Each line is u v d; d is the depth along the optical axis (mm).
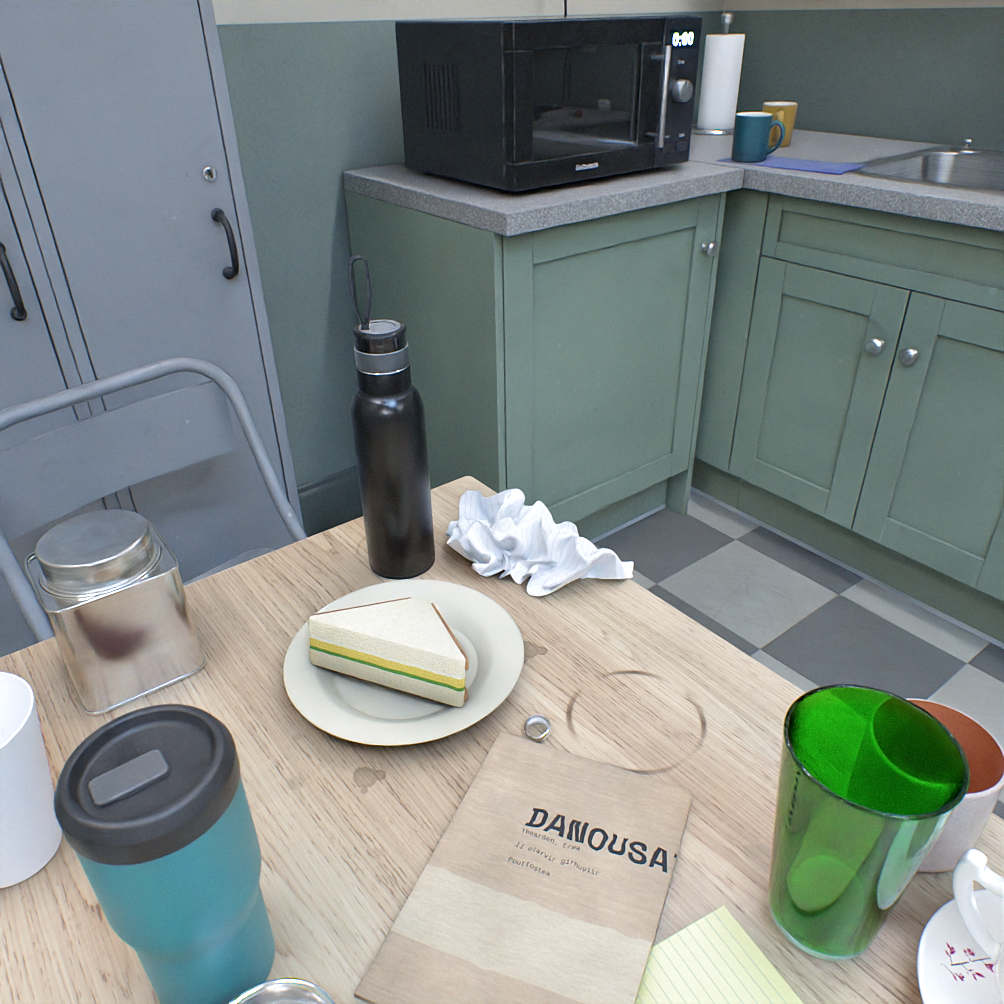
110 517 655
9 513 1070
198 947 406
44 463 1089
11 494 1065
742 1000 445
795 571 2024
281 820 559
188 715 410
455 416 1788
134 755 397
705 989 450
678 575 2016
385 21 1766
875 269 1648
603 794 567
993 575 1666
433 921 490
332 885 516
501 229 1442
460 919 491
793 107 1957
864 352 1727
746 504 2219
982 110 1925
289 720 637
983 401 1573
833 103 2198
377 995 453
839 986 458
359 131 1830
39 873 527
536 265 1566
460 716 615
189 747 400
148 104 1140
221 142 1220
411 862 529
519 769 587
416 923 489
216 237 1272
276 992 434
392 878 520
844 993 455
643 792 568
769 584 1978
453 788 579
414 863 529
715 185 1720
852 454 1832
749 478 2095
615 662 687
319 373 2017
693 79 1671
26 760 487
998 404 1553
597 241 1629
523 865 521
